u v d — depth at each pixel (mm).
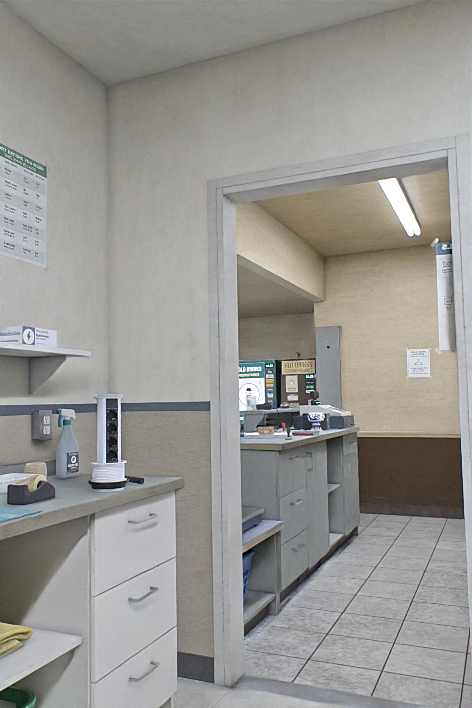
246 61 2639
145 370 2746
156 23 2453
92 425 2695
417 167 2364
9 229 2286
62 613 1824
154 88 2823
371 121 2400
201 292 2657
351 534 5167
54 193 2533
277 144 2556
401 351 6121
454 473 5849
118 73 2820
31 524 1530
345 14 2417
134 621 1974
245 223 4487
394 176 2456
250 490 3435
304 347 10695
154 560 2103
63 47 2606
